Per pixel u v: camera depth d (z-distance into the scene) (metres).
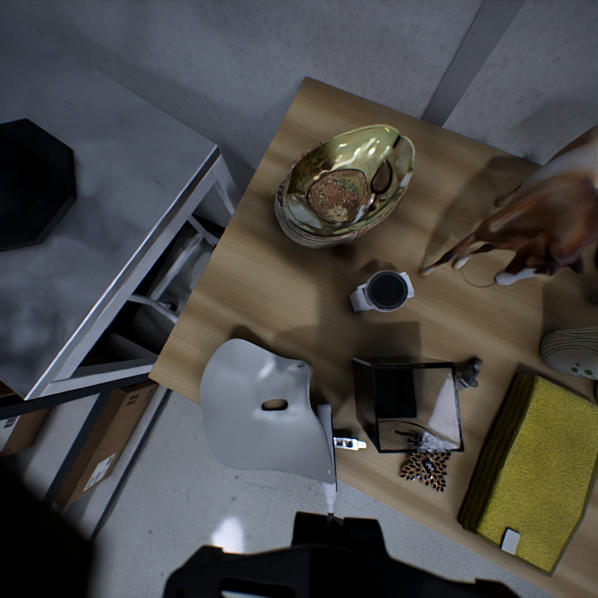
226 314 0.281
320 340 0.272
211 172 0.333
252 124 0.431
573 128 0.238
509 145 0.278
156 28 0.342
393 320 0.271
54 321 0.298
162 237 0.326
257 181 0.296
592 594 0.234
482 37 0.209
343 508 1.082
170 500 1.122
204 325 0.281
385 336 0.269
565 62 0.202
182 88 0.427
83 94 0.329
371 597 0.078
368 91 0.292
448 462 0.253
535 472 0.224
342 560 0.083
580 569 0.237
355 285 0.277
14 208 0.292
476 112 0.263
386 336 0.269
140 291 1.191
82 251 0.305
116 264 0.301
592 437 0.226
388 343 0.268
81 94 0.329
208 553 0.102
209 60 0.351
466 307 0.268
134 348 1.082
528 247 0.144
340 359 0.269
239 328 0.278
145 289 1.217
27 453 0.656
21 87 0.335
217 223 1.121
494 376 0.259
